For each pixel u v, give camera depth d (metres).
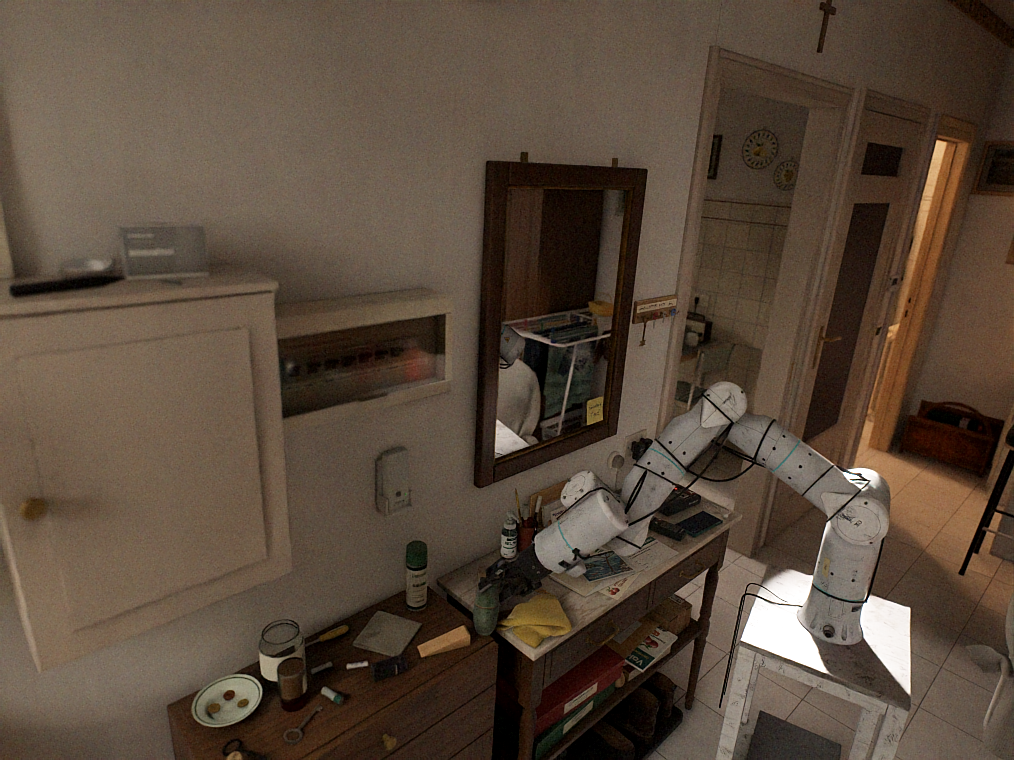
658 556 1.808
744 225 4.062
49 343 0.784
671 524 1.923
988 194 4.194
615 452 2.085
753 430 1.547
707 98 1.890
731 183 4.078
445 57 1.268
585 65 1.535
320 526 1.370
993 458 4.478
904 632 1.667
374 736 1.223
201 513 0.975
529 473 1.820
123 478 0.884
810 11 2.193
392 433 1.436
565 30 1.462
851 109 2.637
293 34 1.060
